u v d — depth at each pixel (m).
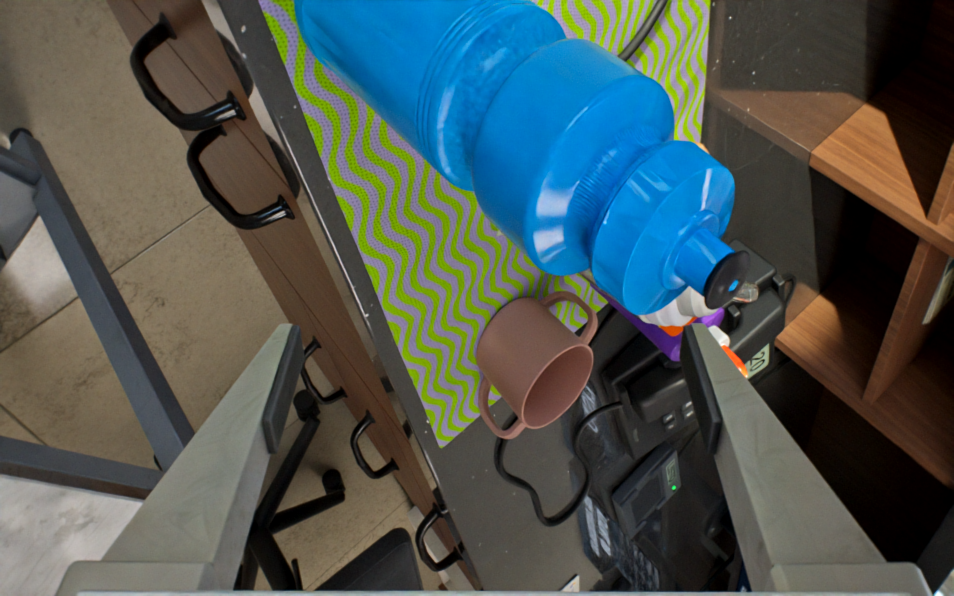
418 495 1.113
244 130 0.585
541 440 0.799
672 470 1.036
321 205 0.454
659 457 1.006
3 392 1.301
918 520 1.397
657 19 0.550
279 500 1.740
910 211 0.783
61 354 1.335
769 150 0.784
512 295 0.626
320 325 0.952
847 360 1.057
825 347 1.074
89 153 1.187
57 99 1.117
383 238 0.499
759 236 0.880
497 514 0.824
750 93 0.702
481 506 0.790
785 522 0.151
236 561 0.158
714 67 0.643
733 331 0.791
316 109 0.417
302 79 0.402
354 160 0.451
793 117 0.780
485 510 0.801
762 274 0.798
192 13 0.496
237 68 0.408
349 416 1.930
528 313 0.617
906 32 0.847
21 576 0.594
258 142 0.559
